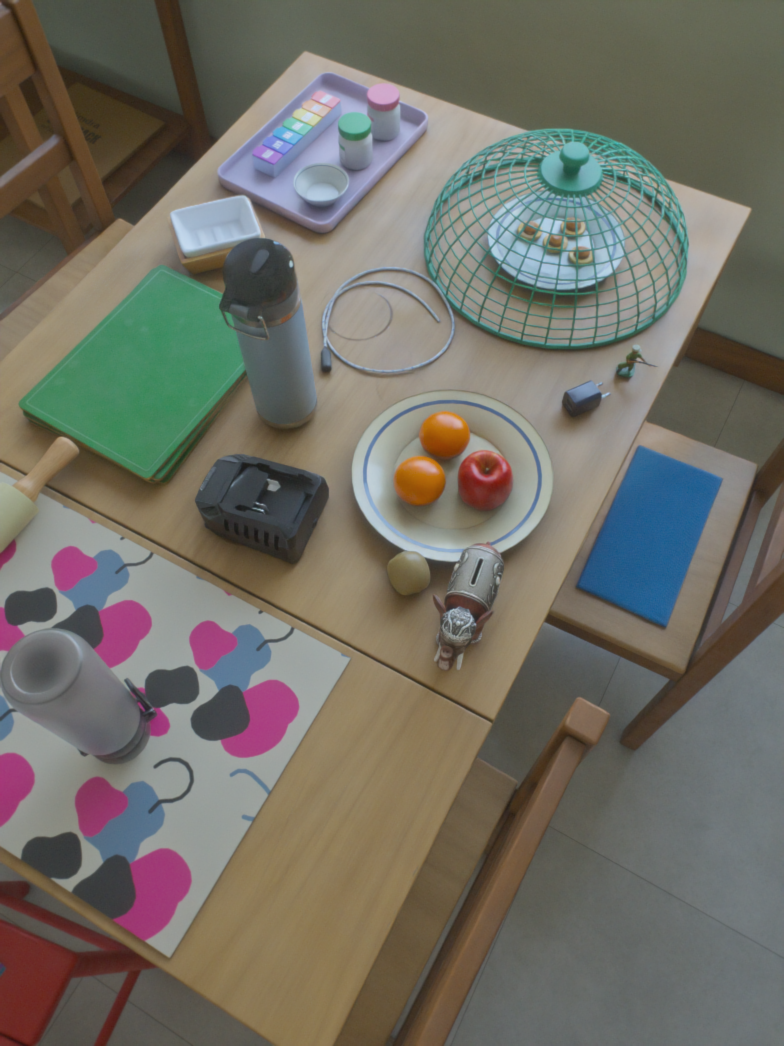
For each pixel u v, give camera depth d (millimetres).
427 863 1118
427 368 1134
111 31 2213
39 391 1082
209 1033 1413
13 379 1121
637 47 1572
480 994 1440
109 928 811
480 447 1066
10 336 1542
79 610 963
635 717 1569
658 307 1186
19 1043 1026
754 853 1549
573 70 1667
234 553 1000
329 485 1046
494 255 1207
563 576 988
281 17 1912
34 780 873
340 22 1845
